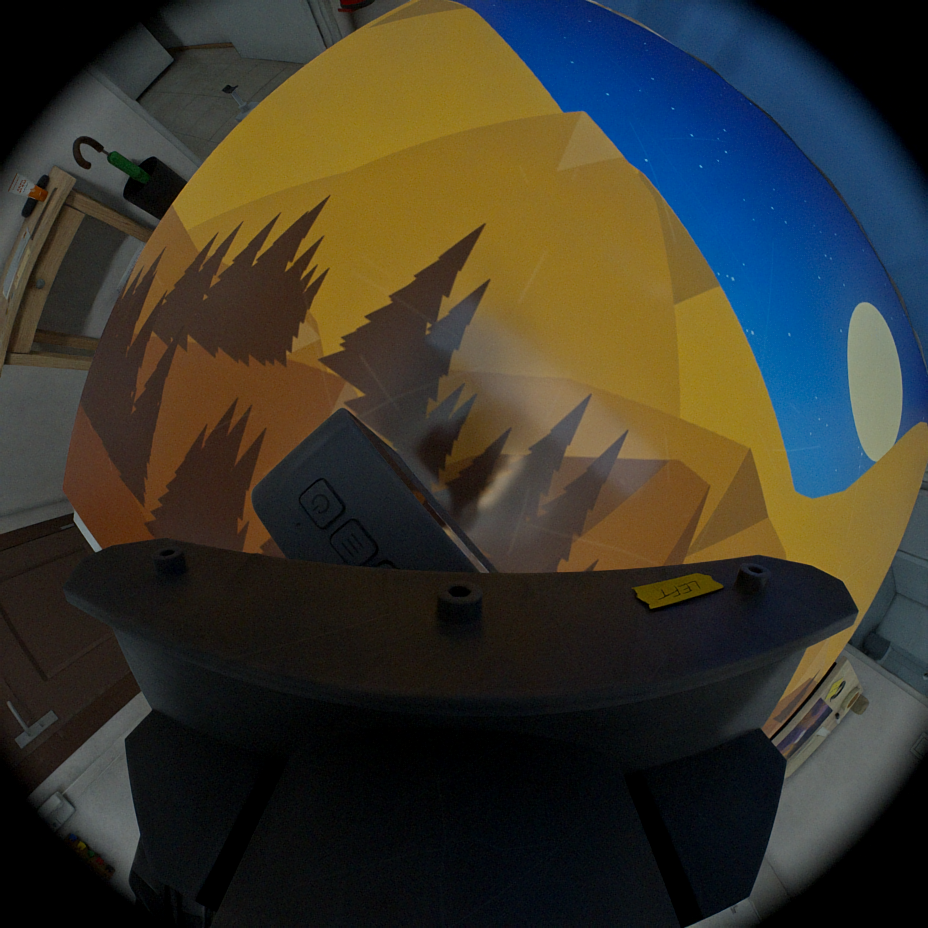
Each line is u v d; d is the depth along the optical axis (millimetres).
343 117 250
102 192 527
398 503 79
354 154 259
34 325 458
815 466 294
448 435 297
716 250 265
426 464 301
